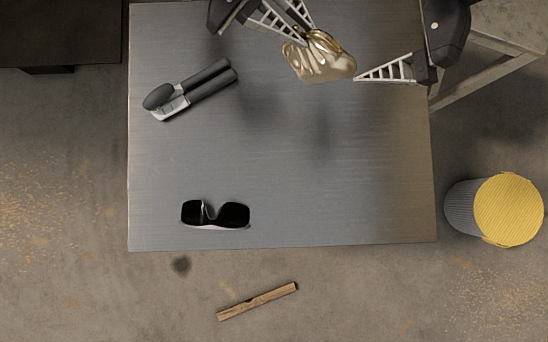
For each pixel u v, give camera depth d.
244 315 1.434
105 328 1.428
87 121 1.502
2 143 1.493
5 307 1.434
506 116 1.507
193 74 0.699
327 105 0.694
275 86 0.698
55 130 1.498
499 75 0.892
